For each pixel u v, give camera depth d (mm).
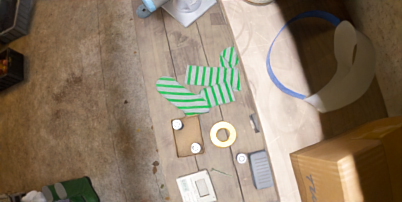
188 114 830
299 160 278
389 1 255
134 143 1638
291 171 316
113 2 1928
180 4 883
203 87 868
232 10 380
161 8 960
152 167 1590
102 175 1600
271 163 323
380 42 305
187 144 824
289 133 329
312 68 348
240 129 824
